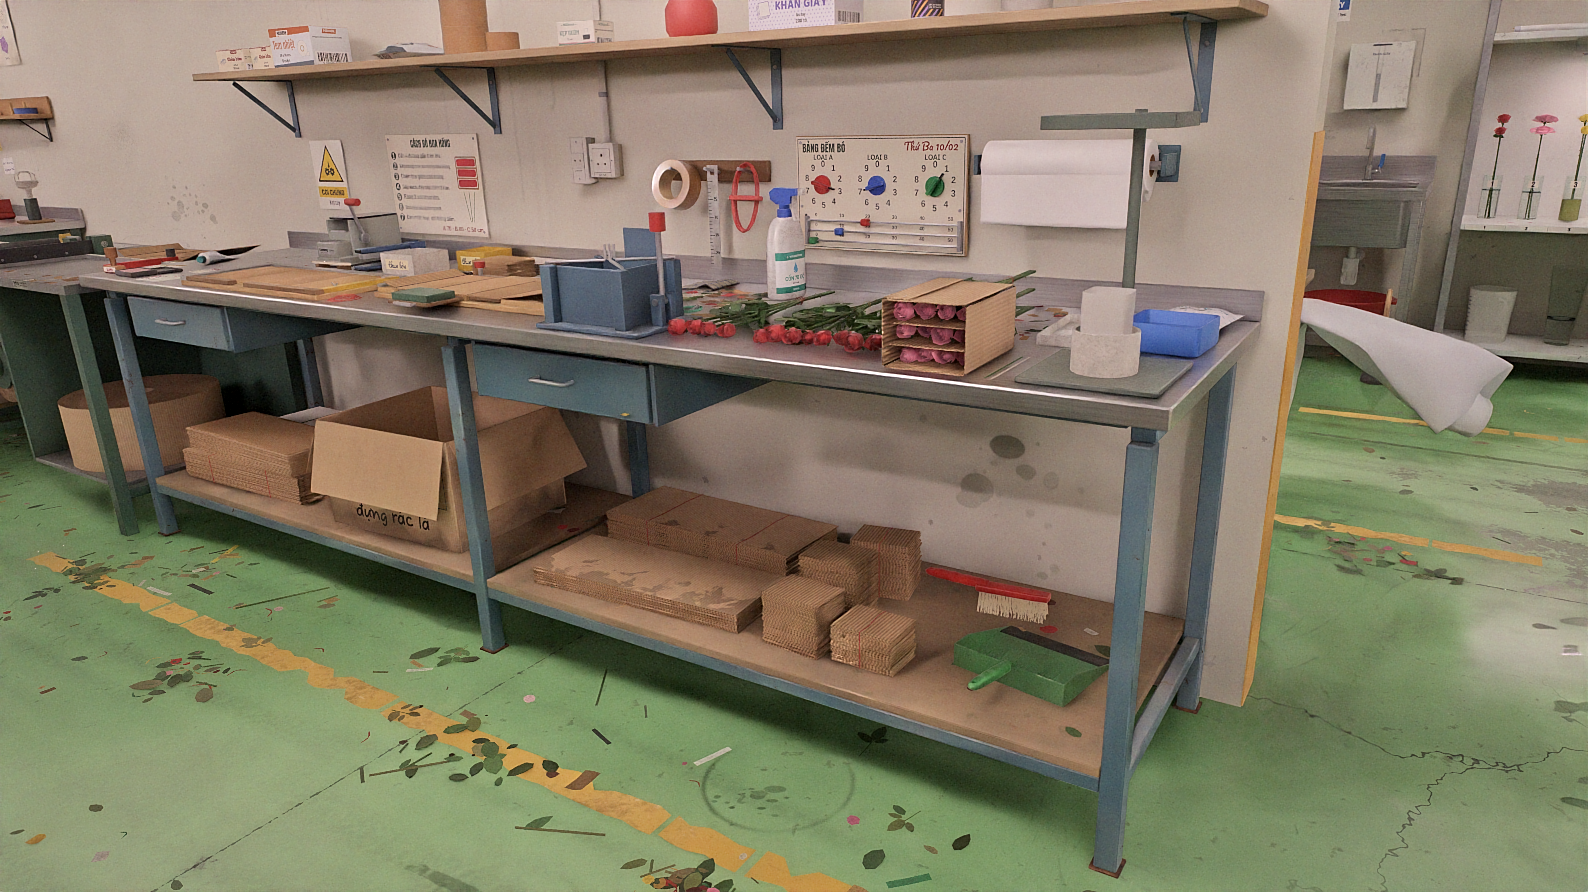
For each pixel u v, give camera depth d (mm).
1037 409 1559
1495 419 4191
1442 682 2328
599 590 2386
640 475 2945
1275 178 1923
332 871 1834
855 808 1962
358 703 2361
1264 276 1981
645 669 2474
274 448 3038
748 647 2156
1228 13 1766
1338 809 1923
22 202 4671
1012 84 2134
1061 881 1763
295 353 3761
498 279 2608
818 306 2280
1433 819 1889
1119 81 2021
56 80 4201
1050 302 2208
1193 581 2155
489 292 2418
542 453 2787
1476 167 4916
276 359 3799
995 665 1956
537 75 2817
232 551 3227
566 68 2756
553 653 2560
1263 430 2063
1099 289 2144
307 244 3578
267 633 2700
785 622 2124
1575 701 2242
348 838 1917
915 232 2329
